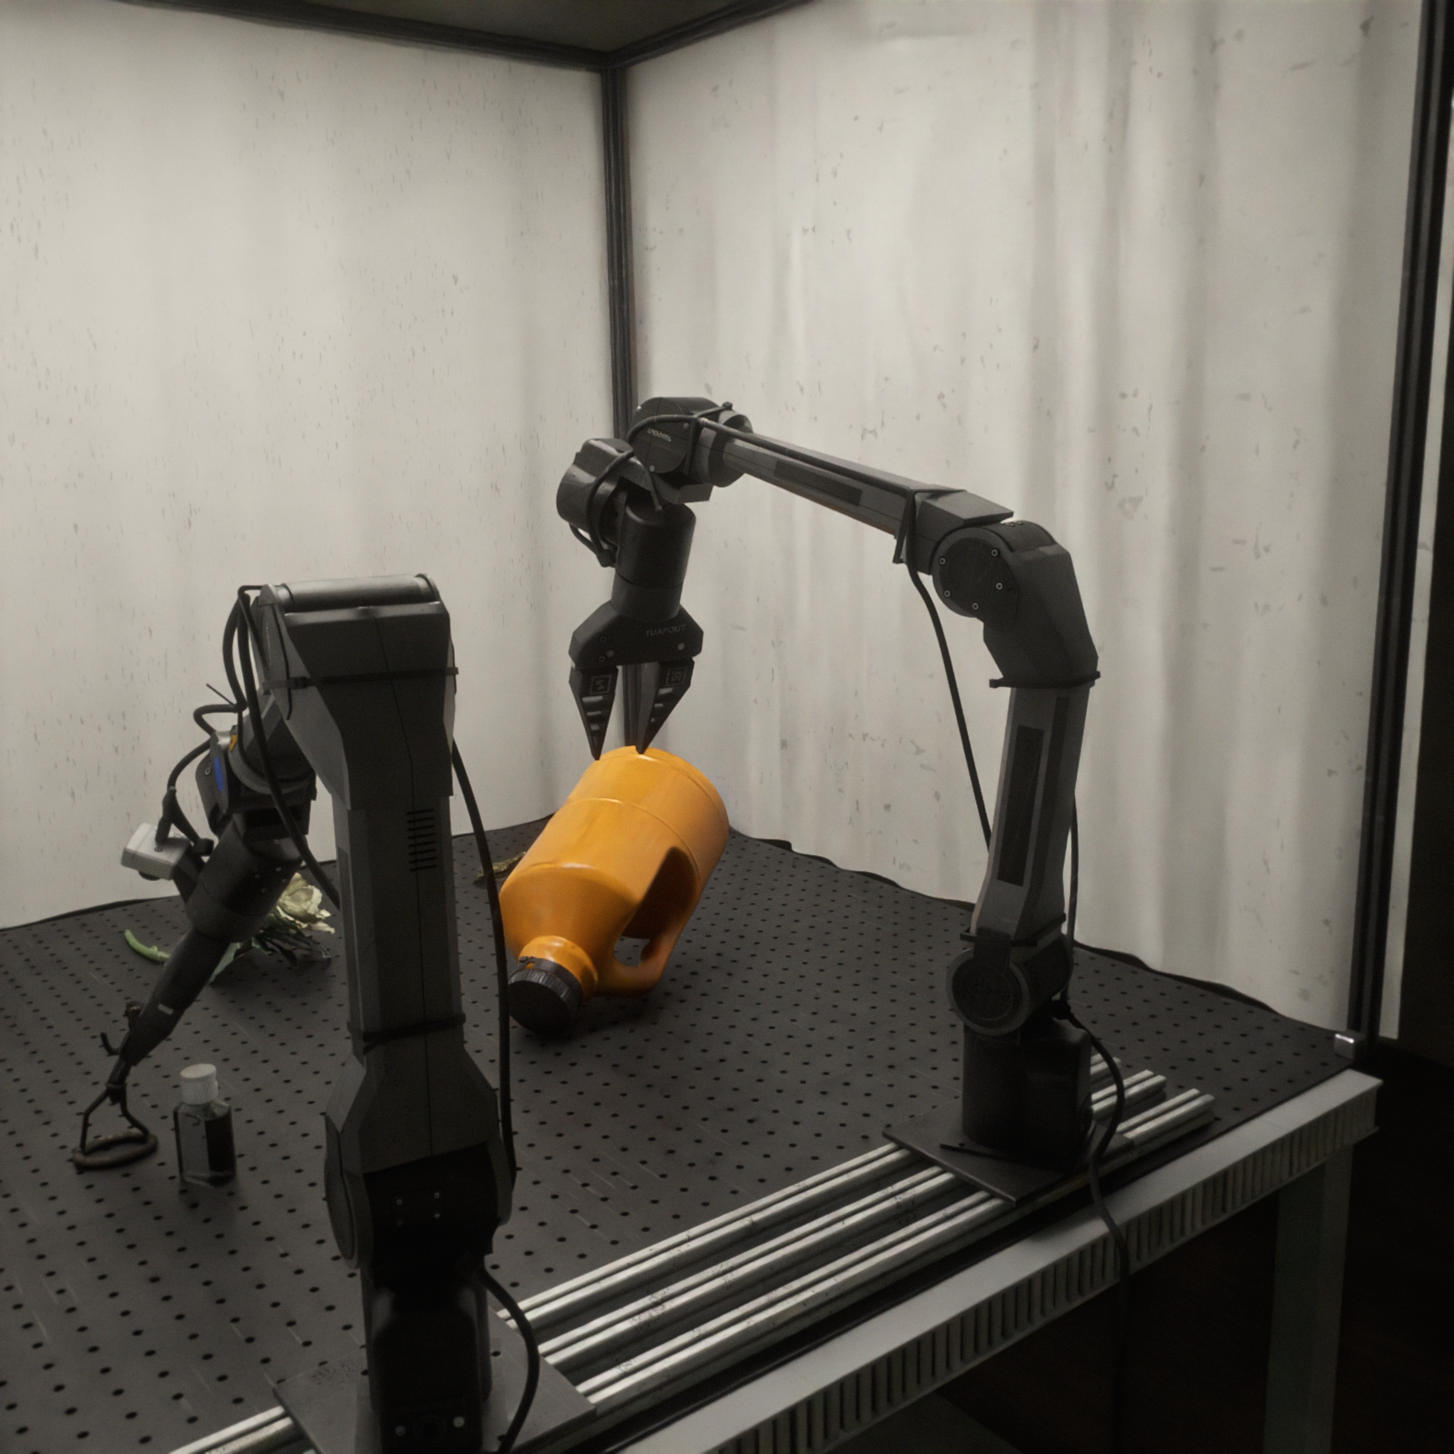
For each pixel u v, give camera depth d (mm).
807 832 1825
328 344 1734
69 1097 1196
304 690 684
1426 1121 2882
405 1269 733
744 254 1769
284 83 1665
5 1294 923
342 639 693
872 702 1709
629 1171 1060
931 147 1512
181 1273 942
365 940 696
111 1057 1272
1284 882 1294
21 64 1500
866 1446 1661
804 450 1041
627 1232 980
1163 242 1306
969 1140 1033
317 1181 1054
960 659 1591
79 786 1650
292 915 1468
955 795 1623
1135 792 1432
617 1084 1200
